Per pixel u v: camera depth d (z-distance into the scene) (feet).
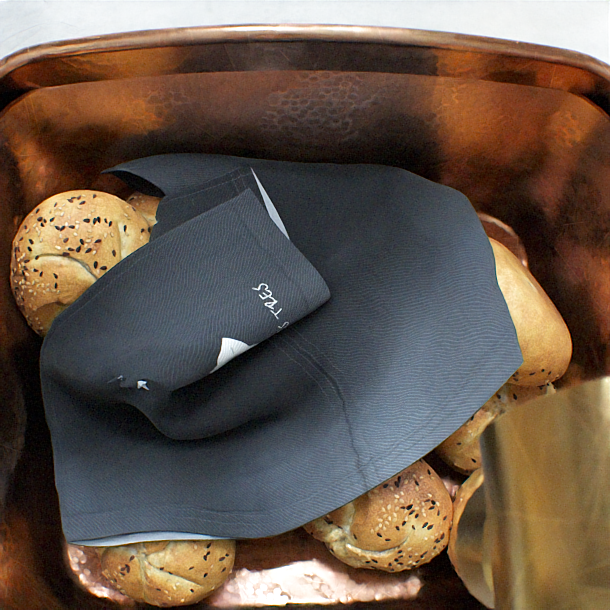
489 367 0.955
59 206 1.044
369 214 1.239
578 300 1.303
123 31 0.967
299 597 1.262
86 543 1.018
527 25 1.040
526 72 1.065
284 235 1.201
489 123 1.233
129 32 0.958
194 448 1.188
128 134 1.225
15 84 1.022
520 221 1.533
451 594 1.263
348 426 1.130
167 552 1.056
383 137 1.285
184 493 1.071
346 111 1.200
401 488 1.065
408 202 1.193
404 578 1.285
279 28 0.971
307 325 1.213
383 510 1.054
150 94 1.113
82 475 1.113
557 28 1.047
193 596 1.084
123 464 1.119
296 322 1.218
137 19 0.989
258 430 1.251
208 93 1.127
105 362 1.022
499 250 1.147
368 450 1.048
